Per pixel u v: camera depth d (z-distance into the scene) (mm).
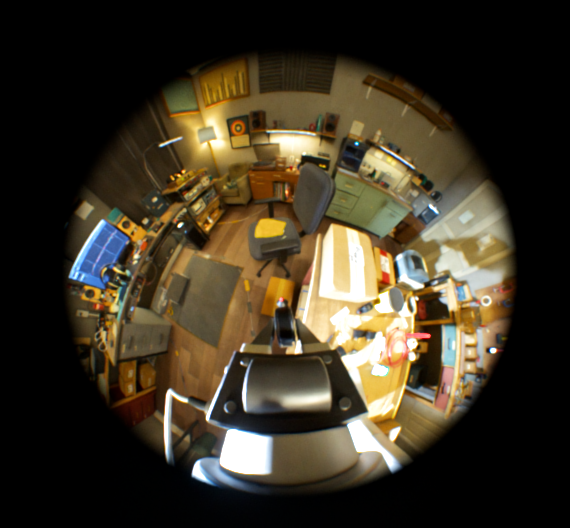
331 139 803
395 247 1652
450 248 594
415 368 514
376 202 1088
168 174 613
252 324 1047
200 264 1275
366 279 265
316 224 647
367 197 1086
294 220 1656
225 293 1154
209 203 1218
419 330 832
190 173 691
